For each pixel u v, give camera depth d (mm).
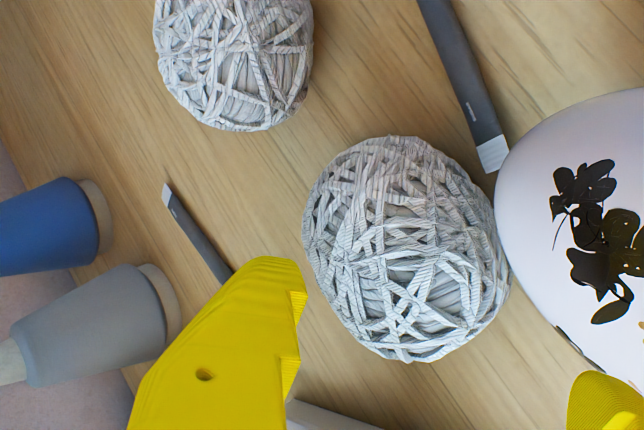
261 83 210
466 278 169
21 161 528
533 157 123
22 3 438
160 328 367
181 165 334
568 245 110
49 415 446
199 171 322
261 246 298
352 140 235
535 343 199
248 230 303
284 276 69
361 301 185
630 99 115
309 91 246
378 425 268
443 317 170
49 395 454
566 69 169
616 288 103
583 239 108
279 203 279
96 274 467
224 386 53
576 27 164
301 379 302
